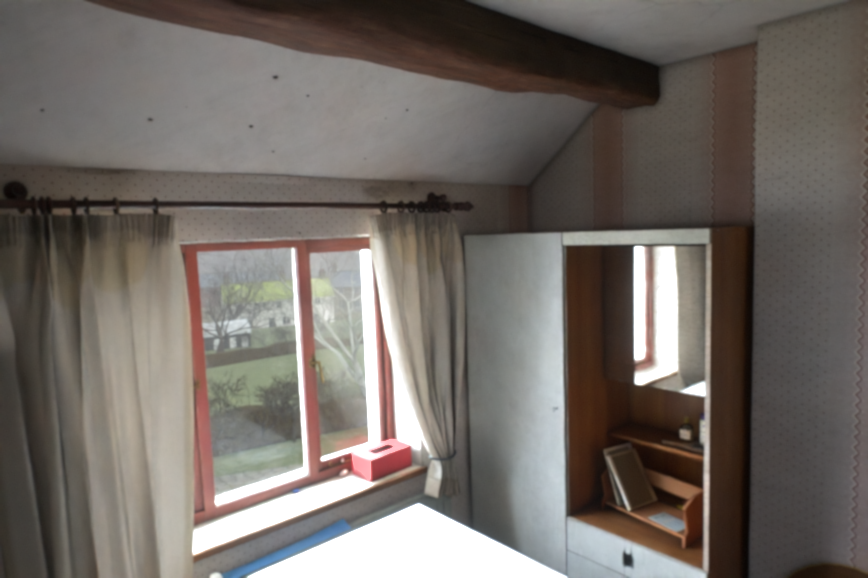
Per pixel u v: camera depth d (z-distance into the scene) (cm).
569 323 266.1
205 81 186.7
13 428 172.8
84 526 185.6
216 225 222.5
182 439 205.6
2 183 178.7
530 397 282.4
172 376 202.3
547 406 275.2
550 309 268.7
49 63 160.0
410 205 271.1
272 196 236.9
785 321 227.9
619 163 298.2
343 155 246.2
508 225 331.9
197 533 237.1
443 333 281.5
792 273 224.5
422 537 230.2
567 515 274.4
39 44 154.8
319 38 168.3
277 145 224.2
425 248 273.5
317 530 258.6
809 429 225.1
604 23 217.4
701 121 266.2
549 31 222.1
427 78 230.8
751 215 254.2
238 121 206.1
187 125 197.7
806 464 227.0
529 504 289.1
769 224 228.9
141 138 193.7
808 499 227.6
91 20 155.7
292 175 242.1
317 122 223.7
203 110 195.6
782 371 230.3
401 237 269.3
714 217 265.8
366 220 267.8
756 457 240.5
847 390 214.7
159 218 199.4
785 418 231.0
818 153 214.6
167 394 203.8
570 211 322.7
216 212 222.3
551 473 277.1
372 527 239.5
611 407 293.0
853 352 212.2
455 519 315.4
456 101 250.3
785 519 234.4
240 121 206.5
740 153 255.2
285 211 241.0
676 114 274.3
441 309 280.7
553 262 265.0
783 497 234.2
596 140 306.8
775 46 221.8
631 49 250.6
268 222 236.3
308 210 248.0
